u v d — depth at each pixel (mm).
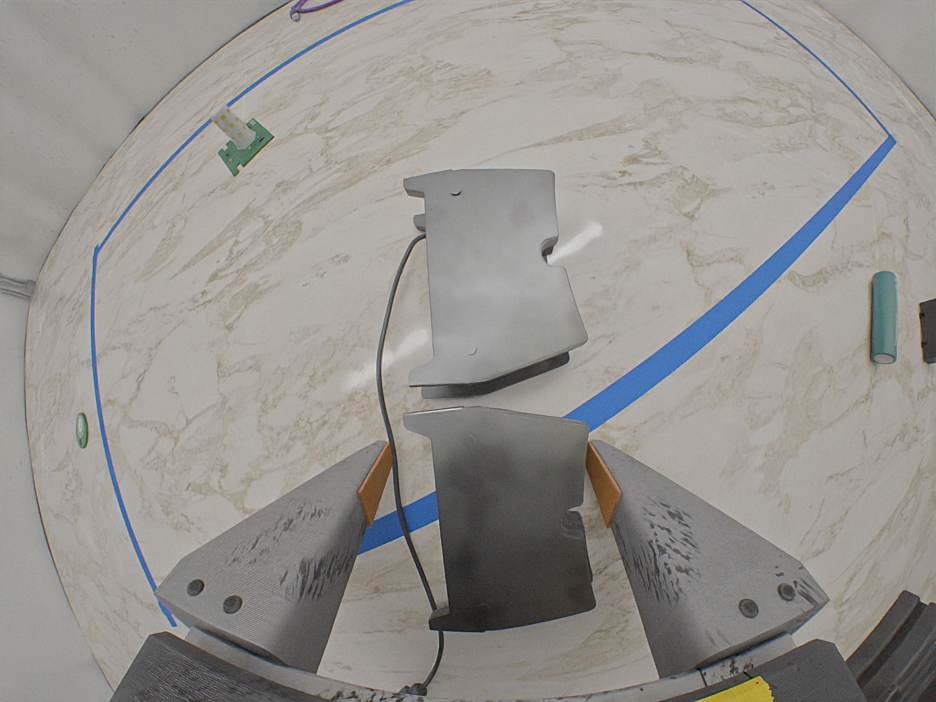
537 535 90
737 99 139
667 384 121
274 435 139
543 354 99
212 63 238
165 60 209
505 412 99
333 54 189
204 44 227
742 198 129
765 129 133
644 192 136
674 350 123
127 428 156
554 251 136
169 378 155
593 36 161
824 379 107
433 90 163
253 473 137
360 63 180
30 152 137
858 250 112
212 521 136
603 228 135
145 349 163
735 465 110
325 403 138
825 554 89
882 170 113
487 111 155
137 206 199
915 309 96
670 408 119
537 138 148
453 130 155
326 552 63
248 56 219
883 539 78
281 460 136
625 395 123
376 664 113
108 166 245
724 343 120
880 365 99
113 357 170
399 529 125
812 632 79
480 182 113
